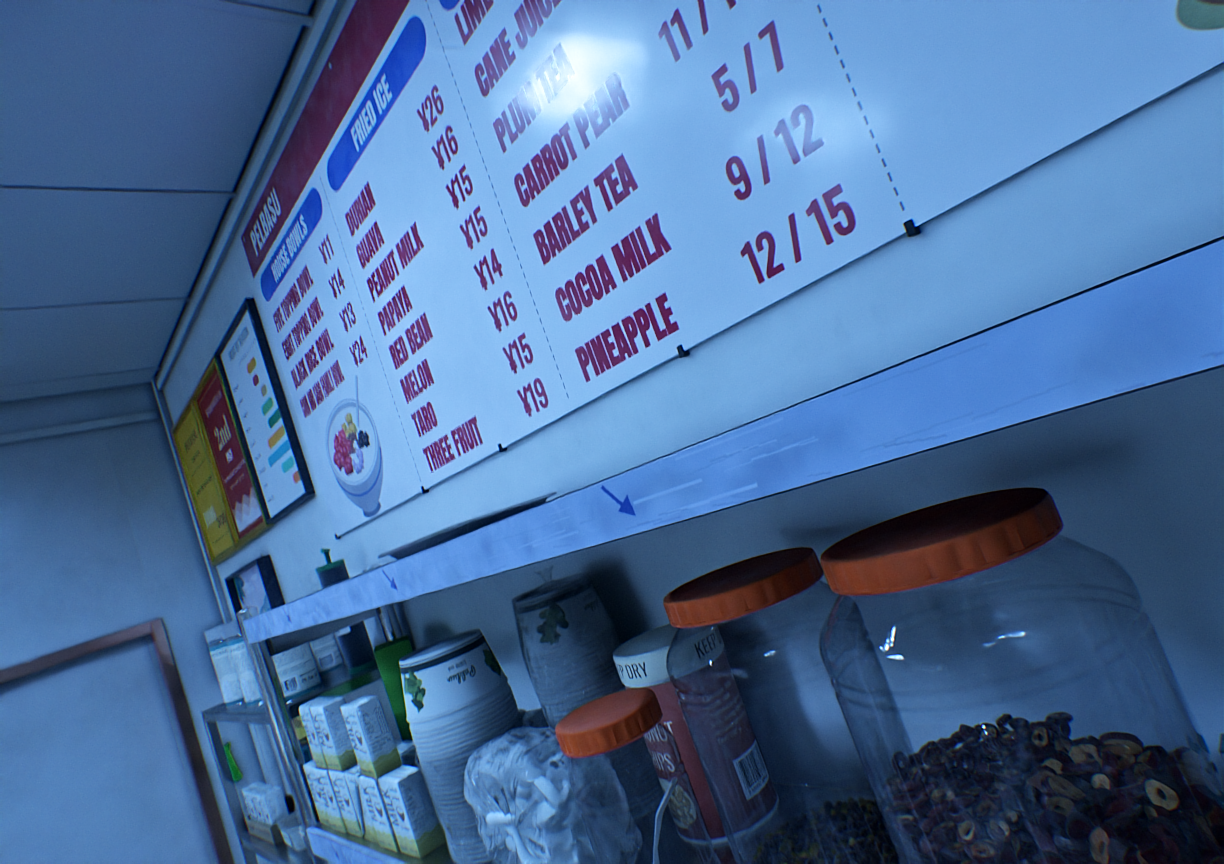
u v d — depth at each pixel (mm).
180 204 1800
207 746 2632
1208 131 500
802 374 765
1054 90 551
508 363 1122
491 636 1341
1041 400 319
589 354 985
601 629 963
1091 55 531
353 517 1676
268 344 1882
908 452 367
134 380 2798
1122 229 544
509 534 647
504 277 1087
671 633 871
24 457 2556
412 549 1015
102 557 2608
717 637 839
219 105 1512
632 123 853
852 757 735
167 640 2647
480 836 951
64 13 1188
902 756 559
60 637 2470
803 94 694
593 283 952
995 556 428
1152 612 578
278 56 1438
